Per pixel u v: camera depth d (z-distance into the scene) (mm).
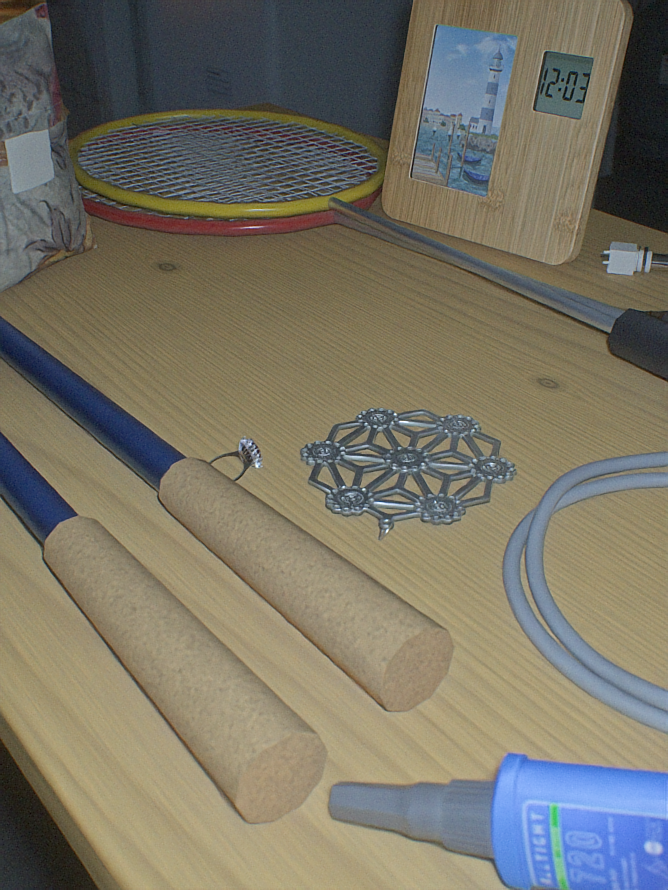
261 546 366
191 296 612
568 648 350
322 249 671
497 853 264
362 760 316
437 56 669
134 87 2520
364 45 2181
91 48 2490
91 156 801
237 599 380
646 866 250
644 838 247
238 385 518
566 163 618
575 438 470
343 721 329
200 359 543
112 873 287
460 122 666
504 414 489
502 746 319
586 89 605
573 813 253
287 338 562
